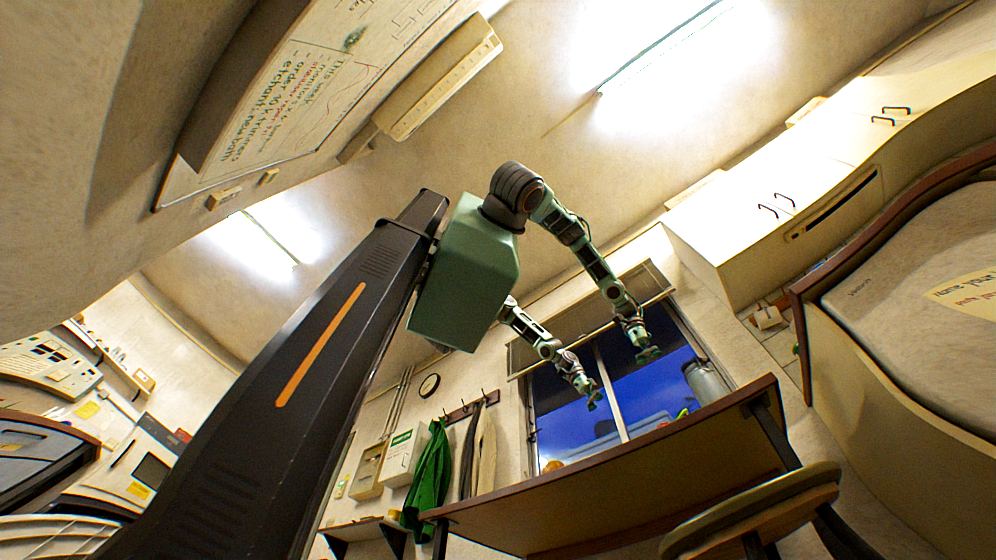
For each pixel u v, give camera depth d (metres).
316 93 0.934
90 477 1.341
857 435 0.547
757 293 1.281
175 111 0.482
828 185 1.041
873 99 1.050
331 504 2.347
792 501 0.264
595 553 1.004
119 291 2.488
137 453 1.642
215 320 3.101
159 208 0.650
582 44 1.848
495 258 0.638
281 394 0.257
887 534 0.490
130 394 2.158
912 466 0.378
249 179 1.073
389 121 1.701
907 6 1.464
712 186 1.593
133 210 0.570
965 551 0.409
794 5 1.552
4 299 0.383
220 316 3.066
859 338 0.490
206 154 0.570
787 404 0.939
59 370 1.630
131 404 2.120
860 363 0.466
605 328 1.769
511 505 0.857
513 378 1.990
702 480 0.802
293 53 0.655
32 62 0.235
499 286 0.652
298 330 0.320
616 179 2.289
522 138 2.160
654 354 0.880
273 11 0.444
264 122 0.818
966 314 0.347
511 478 1.521
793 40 1.685
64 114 0.277
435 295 0.667
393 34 0.985
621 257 2.269
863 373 0.462
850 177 0.988
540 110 2.064
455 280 0.647
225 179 0.886
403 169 2.282
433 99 1.683
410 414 2.622
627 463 0.728
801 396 0.918
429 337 0.729
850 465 0.627
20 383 1.560
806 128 1.338
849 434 0.600
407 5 0.869
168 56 0.362
